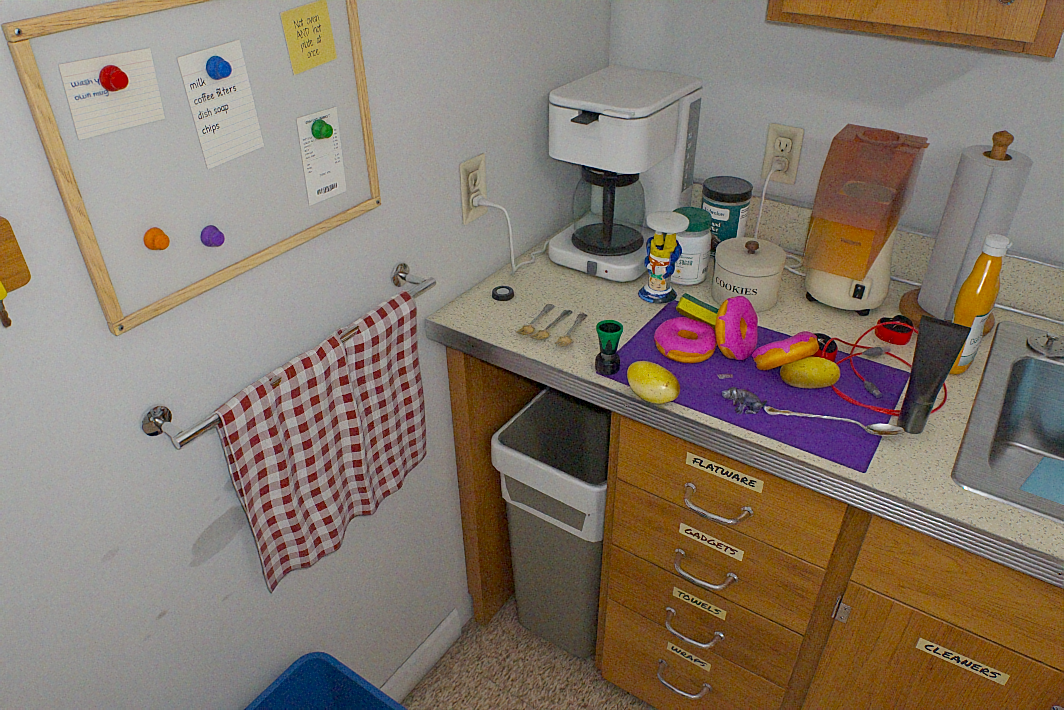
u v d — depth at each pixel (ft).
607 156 4.322
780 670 4.269
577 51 4.892
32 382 2.640
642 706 5.575
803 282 4.738
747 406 3.692
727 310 3.874
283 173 3.229
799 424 3.595
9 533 2.735
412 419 4.203
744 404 3.627
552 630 5.917
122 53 2.498
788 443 3.485
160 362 3.061
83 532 2.999
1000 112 4.046
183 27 2.649
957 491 3.208
